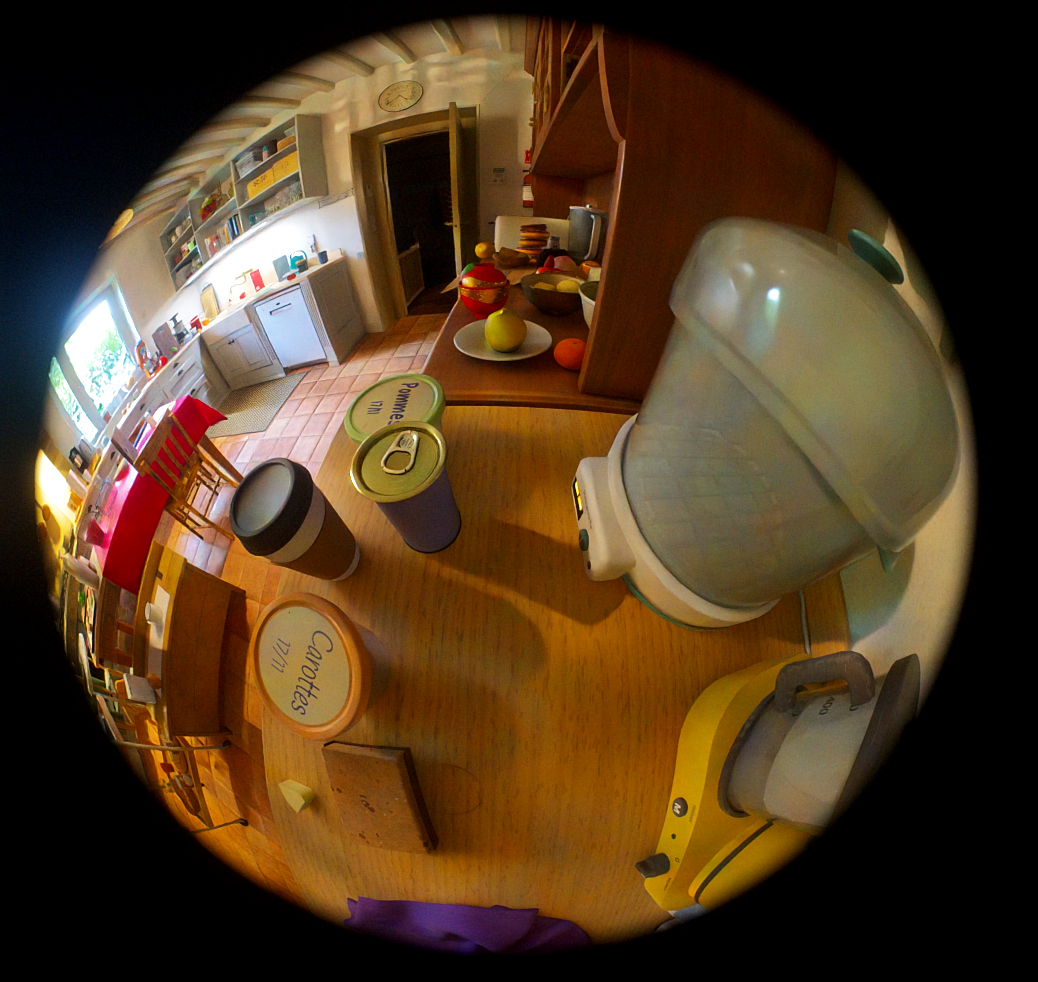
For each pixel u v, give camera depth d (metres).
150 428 0.628
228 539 1.079
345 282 1.760
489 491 0.247
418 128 0.767
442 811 0.095
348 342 2.073
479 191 1.250
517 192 1.268
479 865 0.059
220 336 1.394
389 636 0.175
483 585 0.201
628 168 0.103
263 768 0.414
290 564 0.131
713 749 0.085
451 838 0.078
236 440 1.539
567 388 0.334
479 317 0.451
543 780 0.115
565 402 0.327
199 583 0.634
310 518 0.132
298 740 0.111
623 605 0.191
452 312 0.479
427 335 2.224
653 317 0.229
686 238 0.147
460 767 0.121
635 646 0.172
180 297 0.961
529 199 1.258
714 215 0.114
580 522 0.210
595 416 0.306
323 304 1.564
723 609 0.130
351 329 2.064
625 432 0.211
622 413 0.333
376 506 0.236
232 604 0.879
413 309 2.646
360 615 0.182
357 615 0.182
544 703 0.152
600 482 0.194
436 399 0.224
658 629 0.178
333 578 0.178
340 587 0.193
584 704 0.150
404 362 1.955
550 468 0.262
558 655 0.172
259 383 1.993
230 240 0.838
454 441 0.280
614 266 0.190
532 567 0.209
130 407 0.670
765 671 0.108
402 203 2.652
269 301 1.334
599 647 0.174
